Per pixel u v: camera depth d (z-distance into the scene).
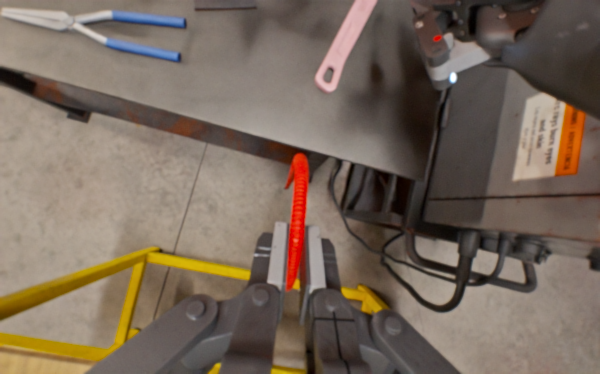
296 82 0.327
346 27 0.320
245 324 0.074
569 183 0.307
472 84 0.542
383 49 0.341
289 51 0.330
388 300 1.191
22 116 1.125
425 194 0.621
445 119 0.600
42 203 1.102
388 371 0.080
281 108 0.322
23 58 0.302
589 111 0.115
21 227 1.088
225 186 1.172
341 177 1.221
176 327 0.071
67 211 1.108
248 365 0.061
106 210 1.121
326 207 1.203
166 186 1.151
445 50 0.149
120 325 0.964
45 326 1.064
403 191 1.100
